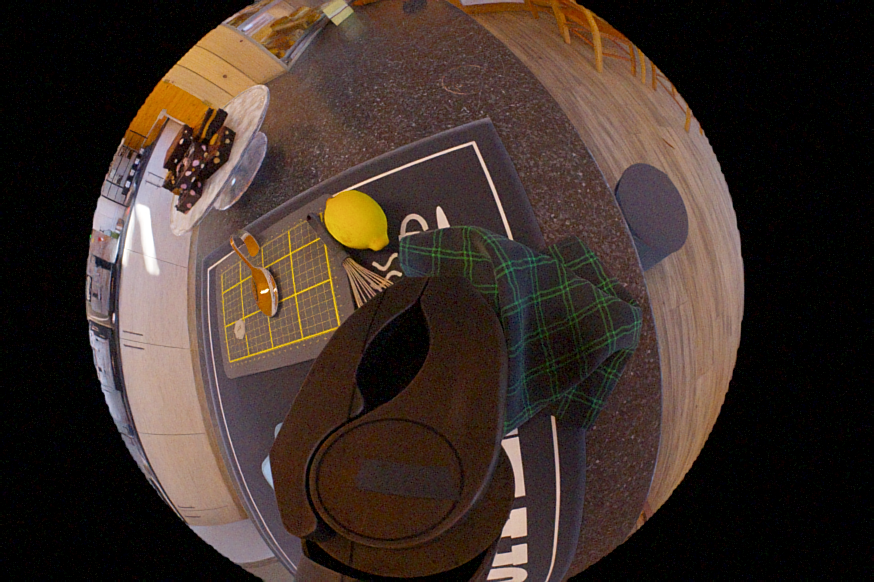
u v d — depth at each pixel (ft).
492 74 0.983
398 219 0.994
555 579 0.470
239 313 1.189
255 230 1.251
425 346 0.461
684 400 2.439
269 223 1.221
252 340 1.134
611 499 0.578
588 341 0.657
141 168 4.331
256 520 1.037
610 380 0.668
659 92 2.913
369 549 0.179
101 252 2.889
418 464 0.216
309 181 1.188
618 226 0.751
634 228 2.273
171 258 5.271
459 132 0.973
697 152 2.571
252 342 1.133
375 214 0.890
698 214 2.686
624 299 0.696
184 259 5.711
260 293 1.135
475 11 4.762
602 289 0.733
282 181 1.258
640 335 0.680
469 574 0.217
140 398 3.269
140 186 4.074
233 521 3.866
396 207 1.004
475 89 0.996
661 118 2.994
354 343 0.344
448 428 0.240
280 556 0.953
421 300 0.410
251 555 2.162
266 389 1.086
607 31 2.068
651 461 0.553
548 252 0.810
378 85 1.175
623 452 0.619
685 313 2.714
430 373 0.292
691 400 2.354
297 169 1.235
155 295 4.595
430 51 1.123
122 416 2.498
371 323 0.372
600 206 0.780
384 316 0.384
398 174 1.025
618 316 0.618
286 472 0.216
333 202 0.883
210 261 1.374
